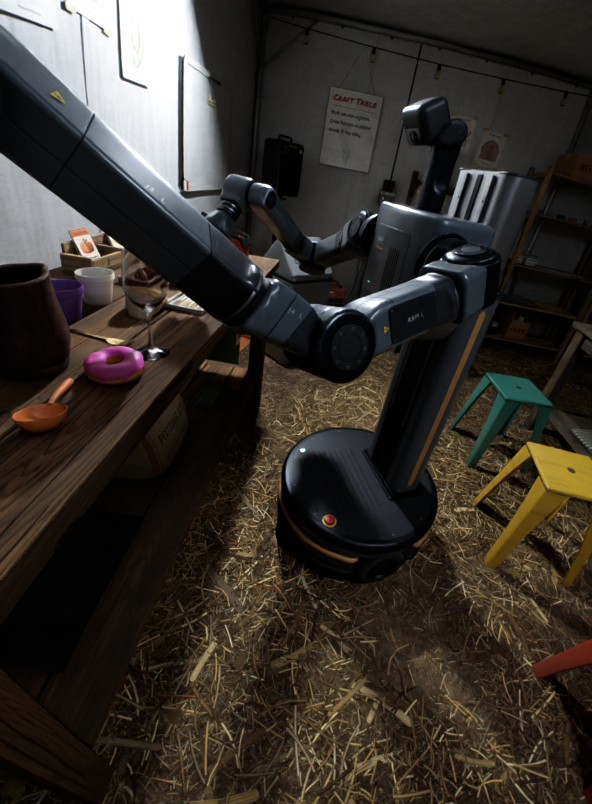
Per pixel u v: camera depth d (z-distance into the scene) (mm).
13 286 490
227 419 1459
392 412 1194
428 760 795
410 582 1219
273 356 2450
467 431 2122
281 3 2488
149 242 326
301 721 831
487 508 1595
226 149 2394
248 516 1341
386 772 765
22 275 560
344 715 856
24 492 394
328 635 1024
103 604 783
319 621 1055
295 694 880
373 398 2262
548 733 871
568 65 2507
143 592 825
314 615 1068
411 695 918
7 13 750
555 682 991
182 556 1154
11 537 346
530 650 1068
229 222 901
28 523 363
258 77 2721
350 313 448
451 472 1772
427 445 1115
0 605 308
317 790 719
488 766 796
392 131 2920
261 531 1295
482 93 2740
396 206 794
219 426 1412
